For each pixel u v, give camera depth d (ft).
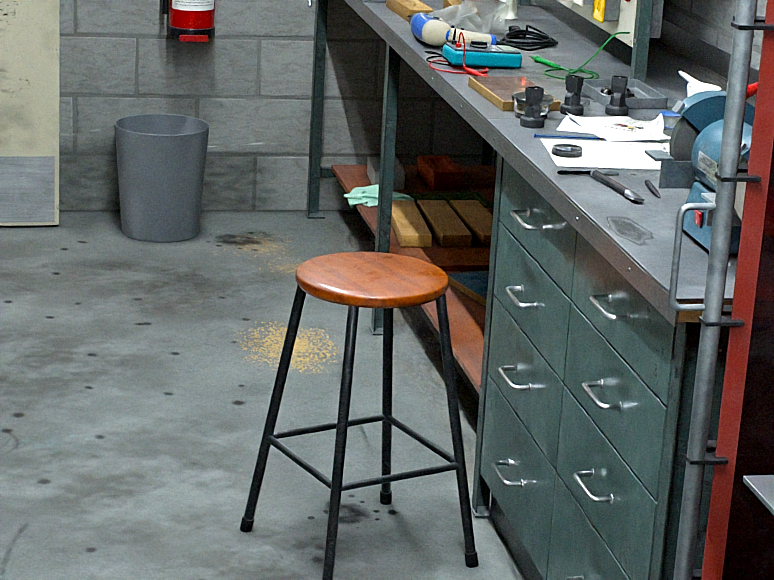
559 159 12.221
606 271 11.028
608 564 11.032
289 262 19.811
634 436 10.567
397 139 21.638
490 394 13.629
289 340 13.109
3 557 13.029
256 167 21.423
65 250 19.801
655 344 10.220
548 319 12.189
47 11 19.848
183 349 17.145
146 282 18.928
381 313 17.899
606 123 13.307
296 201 21.637
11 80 19.983
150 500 14.035
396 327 18.025
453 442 13.035
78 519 13.663
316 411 15.885
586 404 11.420
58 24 19.914
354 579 12.990
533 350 12.534
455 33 14.970
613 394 10.920
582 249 11.474
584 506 11.474
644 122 13.384
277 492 14.289
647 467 10.360
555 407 12.052
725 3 15.168
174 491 14.209
